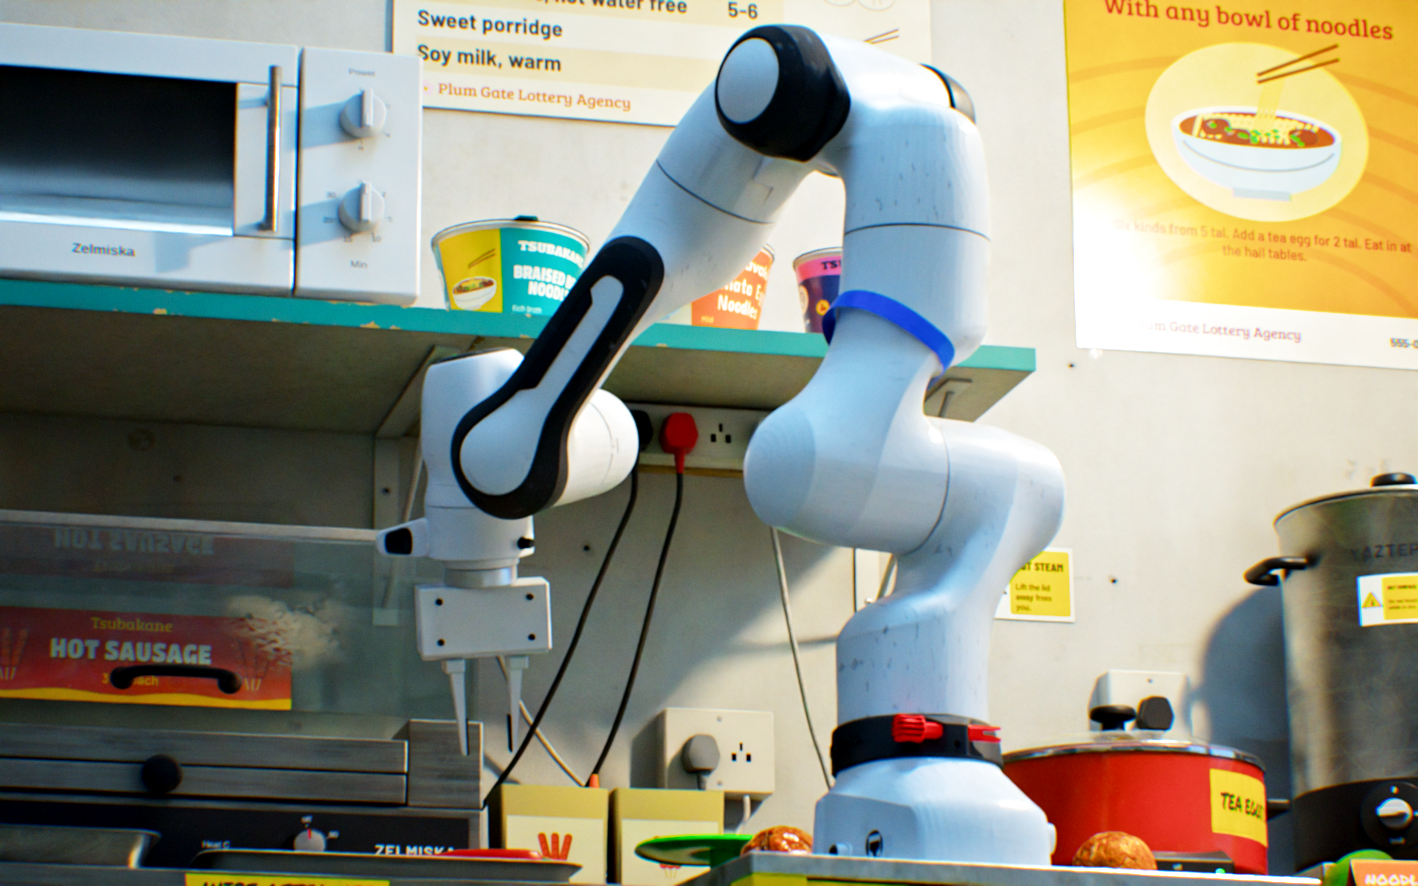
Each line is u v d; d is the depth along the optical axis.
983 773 2.842
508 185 4.036
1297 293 4.221
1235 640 4.092
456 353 3.651
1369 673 3.850
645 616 3.775
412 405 3.813
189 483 3.866
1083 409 4.123
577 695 3.902
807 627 3.981
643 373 3.731
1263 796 3.699
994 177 4.173
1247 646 4.093
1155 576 4.090
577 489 3.229
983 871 2.684
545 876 3.244
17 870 3.108
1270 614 4.110
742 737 3.896
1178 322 4.176
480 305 3.682
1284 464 4.162
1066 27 4.243
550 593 3.925
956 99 3.112
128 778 3.351
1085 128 4.214
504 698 3.883
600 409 3.260
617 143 4.079
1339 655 3.873
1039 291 4.149
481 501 3.195
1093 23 4.252
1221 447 4.150
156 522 3.515
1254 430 4.165
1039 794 3.619
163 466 3.865
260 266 3.584
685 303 3.182
